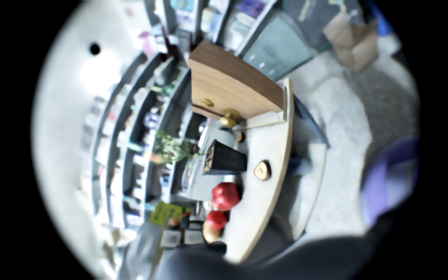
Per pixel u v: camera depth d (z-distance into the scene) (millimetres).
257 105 190
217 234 173
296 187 446
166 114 1294
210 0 407
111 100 806
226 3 384
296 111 239
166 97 1171
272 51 794
